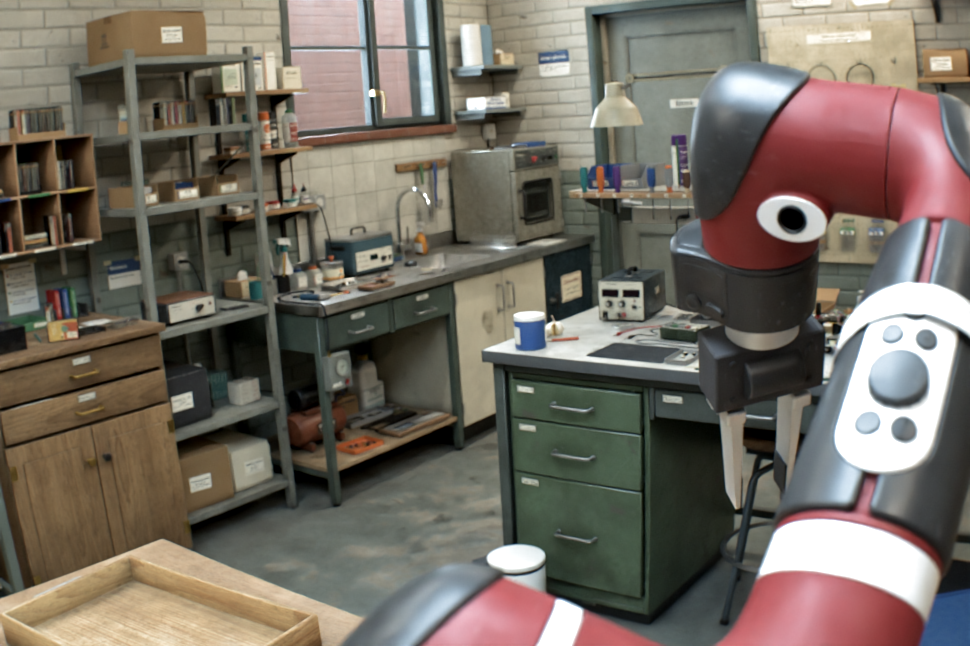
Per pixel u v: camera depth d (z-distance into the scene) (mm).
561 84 5446
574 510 2857
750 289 643
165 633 1388
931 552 389
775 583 402
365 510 3941
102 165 3778
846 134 559
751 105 588
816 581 386
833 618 370
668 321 3139
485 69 5393
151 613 1454
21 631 1310
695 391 2565
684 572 2930
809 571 391
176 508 3395
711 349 692
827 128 566
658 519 2758
